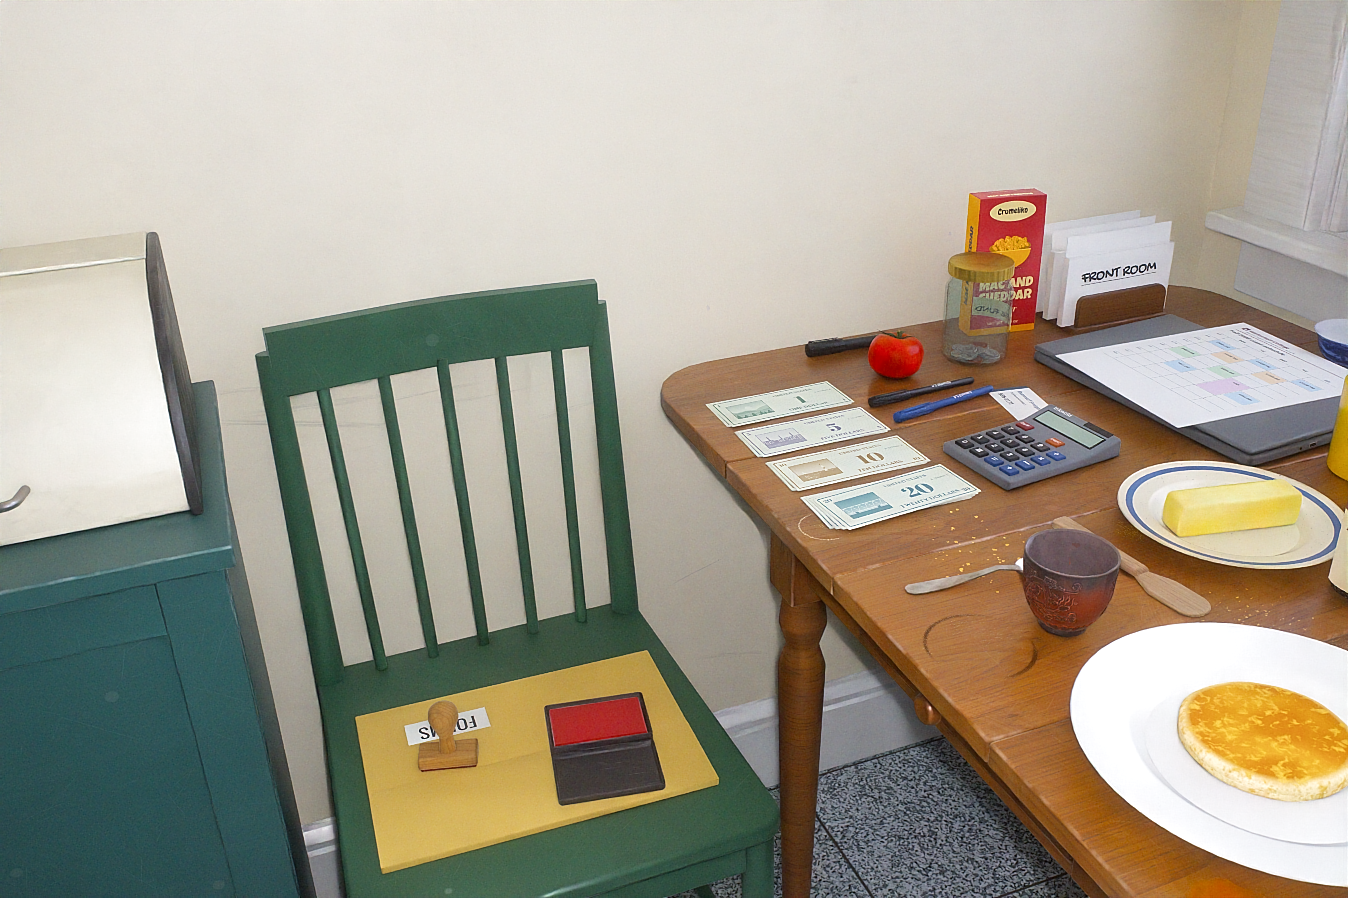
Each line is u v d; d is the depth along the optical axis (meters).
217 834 1.134
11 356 1.005
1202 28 1.626
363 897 1.131
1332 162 1.547
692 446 1.605
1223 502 1.100
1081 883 0.897
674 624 1.718
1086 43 1.570
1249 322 1.597
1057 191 1.650
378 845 1.179
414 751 1.301
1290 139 1.580
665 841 1.184
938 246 1.616
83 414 1.006
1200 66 1.651
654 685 1.391
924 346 1.556
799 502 1.200
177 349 1.129
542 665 1.443
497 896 1.128
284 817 1.188
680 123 1.414
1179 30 1.614
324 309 1.352
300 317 1.346
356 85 1.268
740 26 1.393
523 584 1.483
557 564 1.604
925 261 1.619
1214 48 1.647
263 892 1.171
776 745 1.865
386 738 1.322
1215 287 1.775
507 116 1.338
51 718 1.026
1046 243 1.603
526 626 1.516
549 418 1.511
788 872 1.478
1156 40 1.608
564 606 1.636
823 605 1.309
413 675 1.433
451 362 1.383
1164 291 1.602
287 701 1.541
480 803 1.227
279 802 1.159
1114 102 1.624
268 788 1.124
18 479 0.991
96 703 1.036
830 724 1.889
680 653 1.743
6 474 0.988
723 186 1.467
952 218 1.606
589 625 1.514
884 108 1.503
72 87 1.175
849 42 1.450
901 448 1.293
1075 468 1.239
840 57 1.453
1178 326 1.530
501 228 1.388
